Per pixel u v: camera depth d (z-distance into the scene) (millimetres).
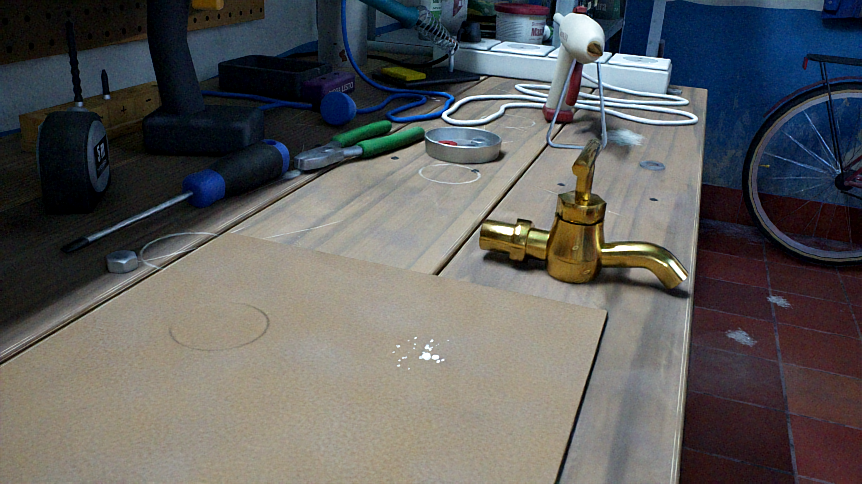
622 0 2046
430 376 357
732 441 1703
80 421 310
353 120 822
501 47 1109
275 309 409
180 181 607
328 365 361
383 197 598
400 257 493
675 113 938
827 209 2890
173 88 657
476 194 617
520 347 386
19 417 310
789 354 2082
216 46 1005
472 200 603
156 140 660
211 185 548
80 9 741
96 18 764
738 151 2934
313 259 472
